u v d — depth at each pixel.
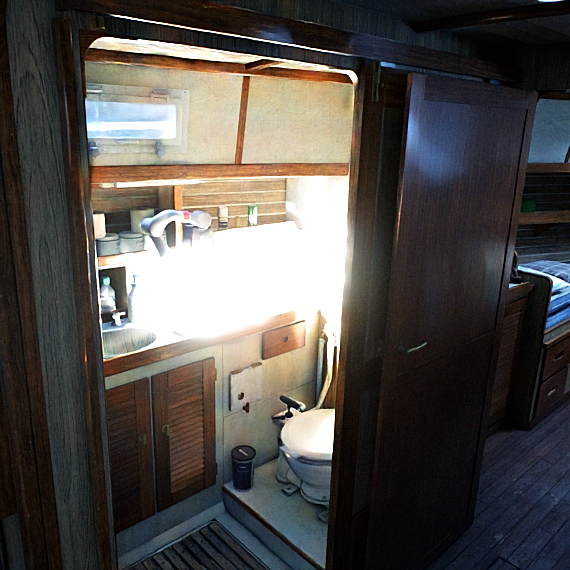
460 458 2.109
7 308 0.927
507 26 1.541
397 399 1.681
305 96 2.257
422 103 1.417
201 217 2.205
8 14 0.831
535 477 2.699
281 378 2.476
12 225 0.898
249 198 2.765
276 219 2.882
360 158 1.425
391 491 1.789
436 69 1.536
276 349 2.385
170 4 0.958
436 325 1.742
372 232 1.532
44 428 1.017
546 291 2.905
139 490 2.047
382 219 1.560
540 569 2.128
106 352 2.171
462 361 1.929
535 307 2.964
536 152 3.032
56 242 0.960
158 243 2.126
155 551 2.160
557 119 2.990
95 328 1.049
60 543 1.104
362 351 1.631
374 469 1.696
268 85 2.148
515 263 3.001
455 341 1.858
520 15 1.290
